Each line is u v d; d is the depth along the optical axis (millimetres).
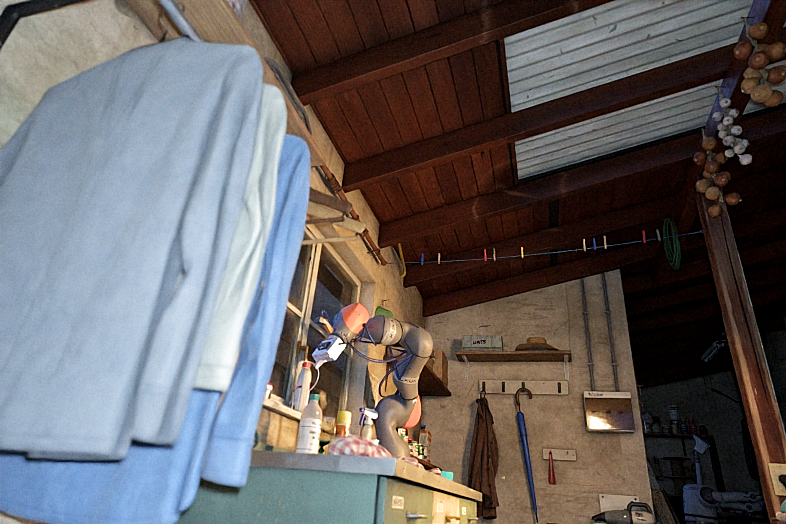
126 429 571
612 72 2401
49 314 649
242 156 700
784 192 3500
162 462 720
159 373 557
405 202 2959
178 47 841
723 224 2514
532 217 3307
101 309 618
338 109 2272
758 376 2178
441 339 4080
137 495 705
